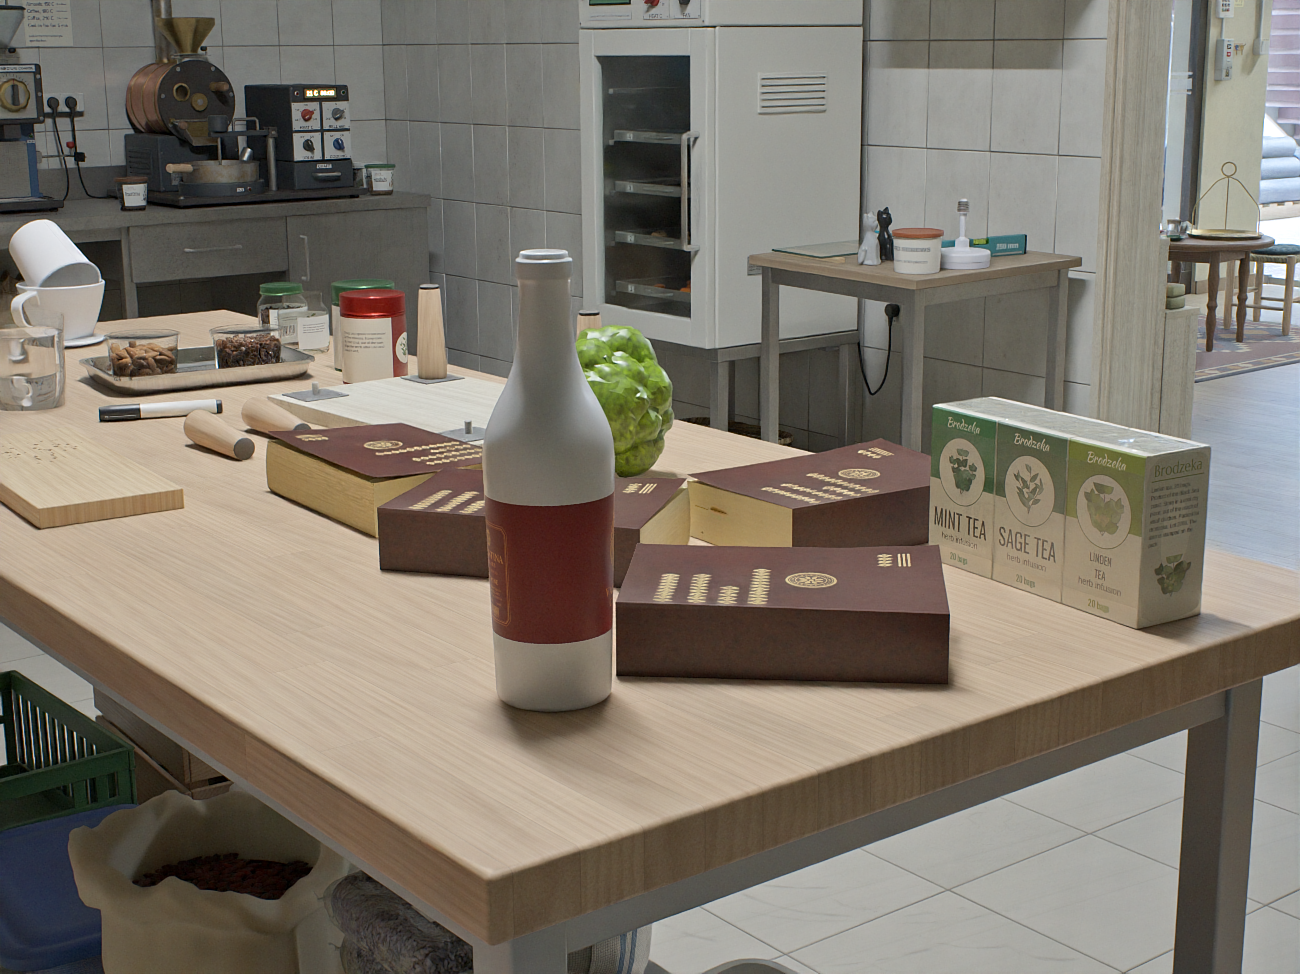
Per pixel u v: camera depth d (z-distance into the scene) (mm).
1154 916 2759
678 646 1217
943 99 4414
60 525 1622
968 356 4473
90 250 5633
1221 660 1294
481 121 6003
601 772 1065
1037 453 1375
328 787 1063
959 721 1140
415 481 1588
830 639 1206
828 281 4026
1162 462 1293
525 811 1012
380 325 2252
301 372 2325
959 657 1258
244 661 1263
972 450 1436
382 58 6431
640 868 995
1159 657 1255
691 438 1961
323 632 1323
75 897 2046
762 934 2714
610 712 1161
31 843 2186
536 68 5717
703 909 2798
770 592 1238
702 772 1064
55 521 1618
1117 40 3989
